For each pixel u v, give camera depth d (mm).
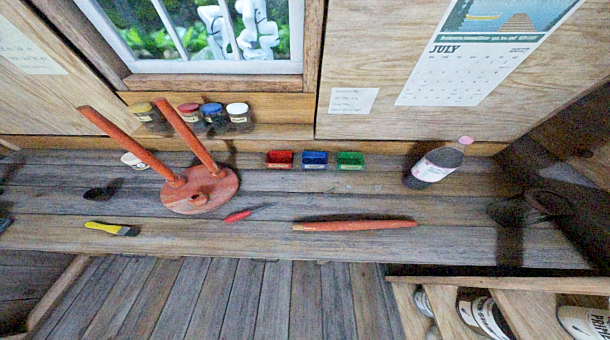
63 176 837
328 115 716
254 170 854
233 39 558
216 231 650
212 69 640
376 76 572
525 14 428
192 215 695
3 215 701
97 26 537
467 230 646
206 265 1317
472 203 722
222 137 709
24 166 884
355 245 613
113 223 674
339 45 498
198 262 1331
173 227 662
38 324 1081
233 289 1214
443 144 837
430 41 483
